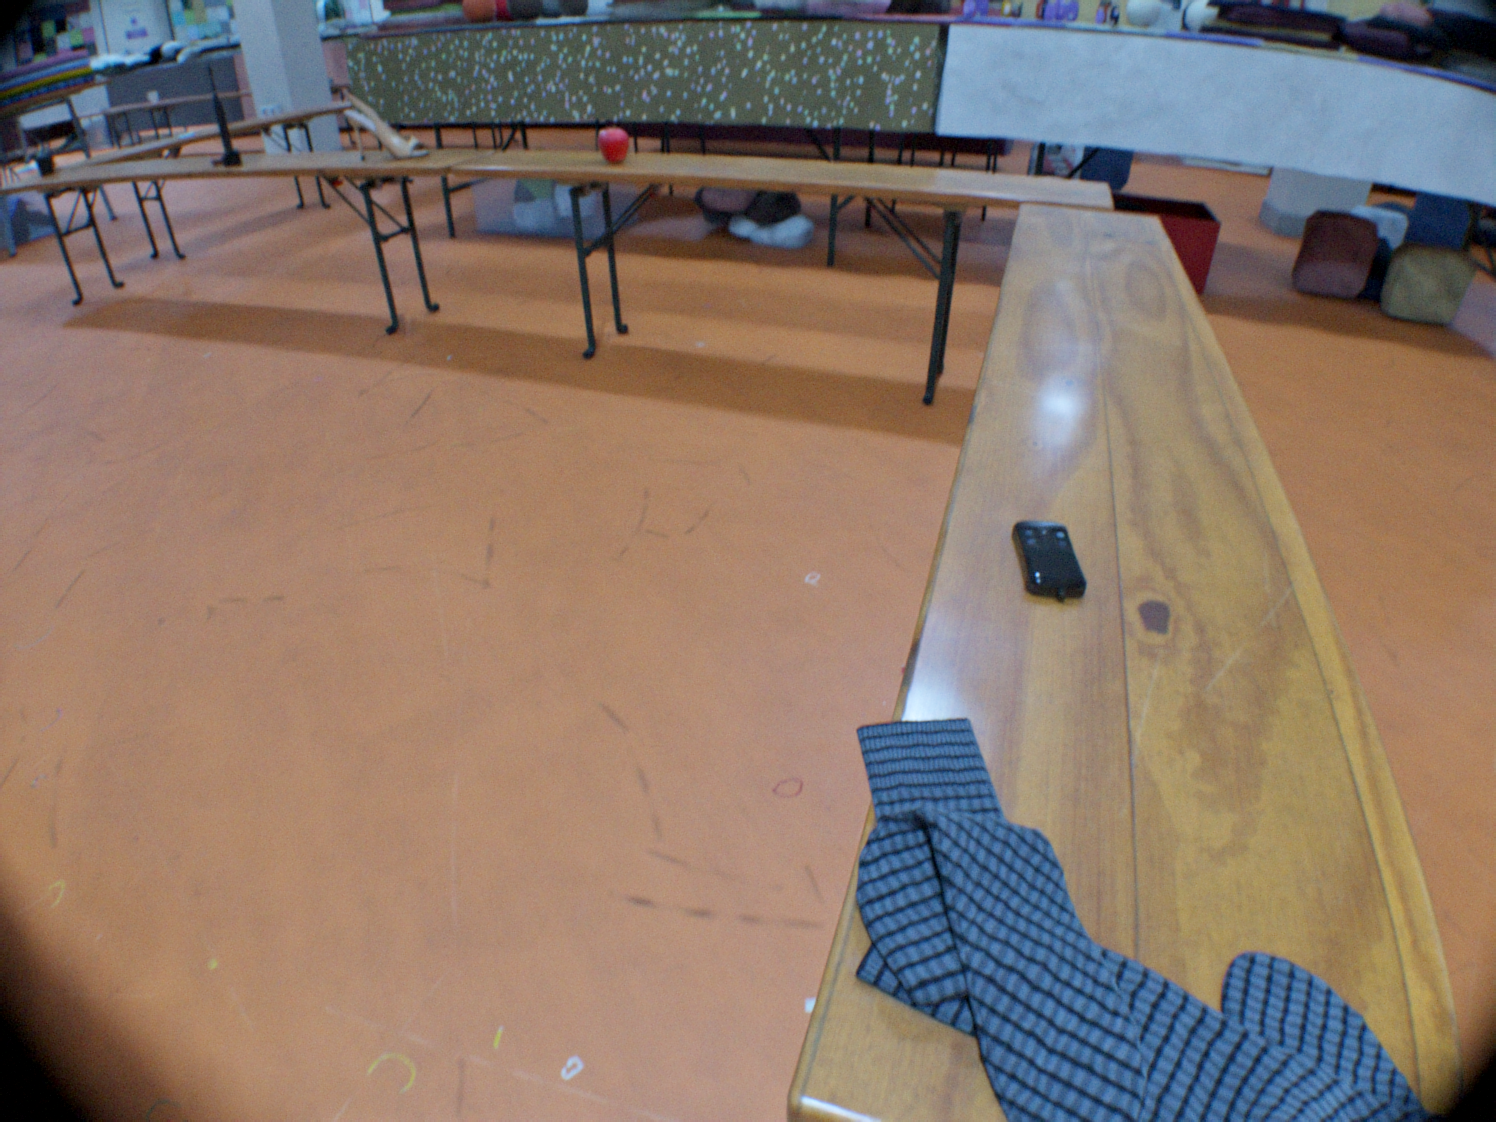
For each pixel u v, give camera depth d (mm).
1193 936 289
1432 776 894
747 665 1083
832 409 1764
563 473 1527
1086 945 277
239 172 2030
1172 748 368
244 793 893
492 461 1568
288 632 1137
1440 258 2242
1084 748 370
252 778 912
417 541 1335
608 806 892
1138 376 744
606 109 2599
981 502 554
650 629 1146
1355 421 1736
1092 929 294
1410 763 914
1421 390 1904
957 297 2437
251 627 1145
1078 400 697
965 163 4625
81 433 1712
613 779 924
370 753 951
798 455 1586
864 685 1051
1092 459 606
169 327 2329
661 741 972
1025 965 266
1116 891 307
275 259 2968
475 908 784
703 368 1964
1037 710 391
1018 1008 257
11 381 2019
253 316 2377
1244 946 284
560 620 1163
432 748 960
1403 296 2338
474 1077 646
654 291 2491
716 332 2178
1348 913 291
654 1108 630
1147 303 933
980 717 387
